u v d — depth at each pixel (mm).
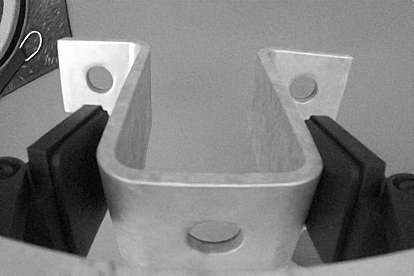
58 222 53
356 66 271
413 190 55
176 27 275
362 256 58
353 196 63
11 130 272
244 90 271
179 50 274
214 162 267
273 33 273
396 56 271
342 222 64
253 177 71
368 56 271
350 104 269
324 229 73
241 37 273
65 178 56
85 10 277
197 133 269
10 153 270
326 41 272
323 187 77
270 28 274
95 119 78
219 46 273
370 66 270
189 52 273
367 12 273
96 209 74
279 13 274
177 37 274
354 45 272
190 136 269
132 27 275
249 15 275
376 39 272
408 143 266
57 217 53
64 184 55
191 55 273
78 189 63
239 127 269
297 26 273
